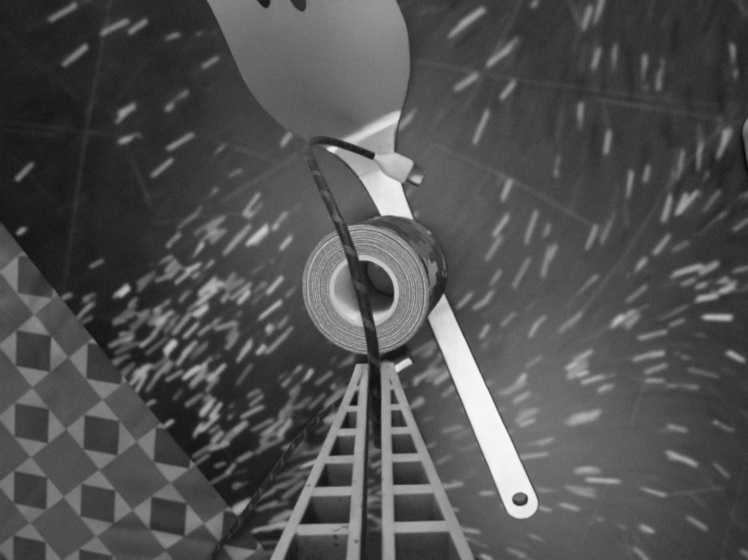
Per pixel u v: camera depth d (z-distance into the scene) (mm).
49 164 307
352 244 177
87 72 298
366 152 266
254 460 321
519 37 274
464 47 277
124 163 303
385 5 248
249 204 299
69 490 339
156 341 316
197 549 336
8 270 322
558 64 274
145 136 300
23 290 322
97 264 313
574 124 277
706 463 295
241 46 250
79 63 298
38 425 334
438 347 294
